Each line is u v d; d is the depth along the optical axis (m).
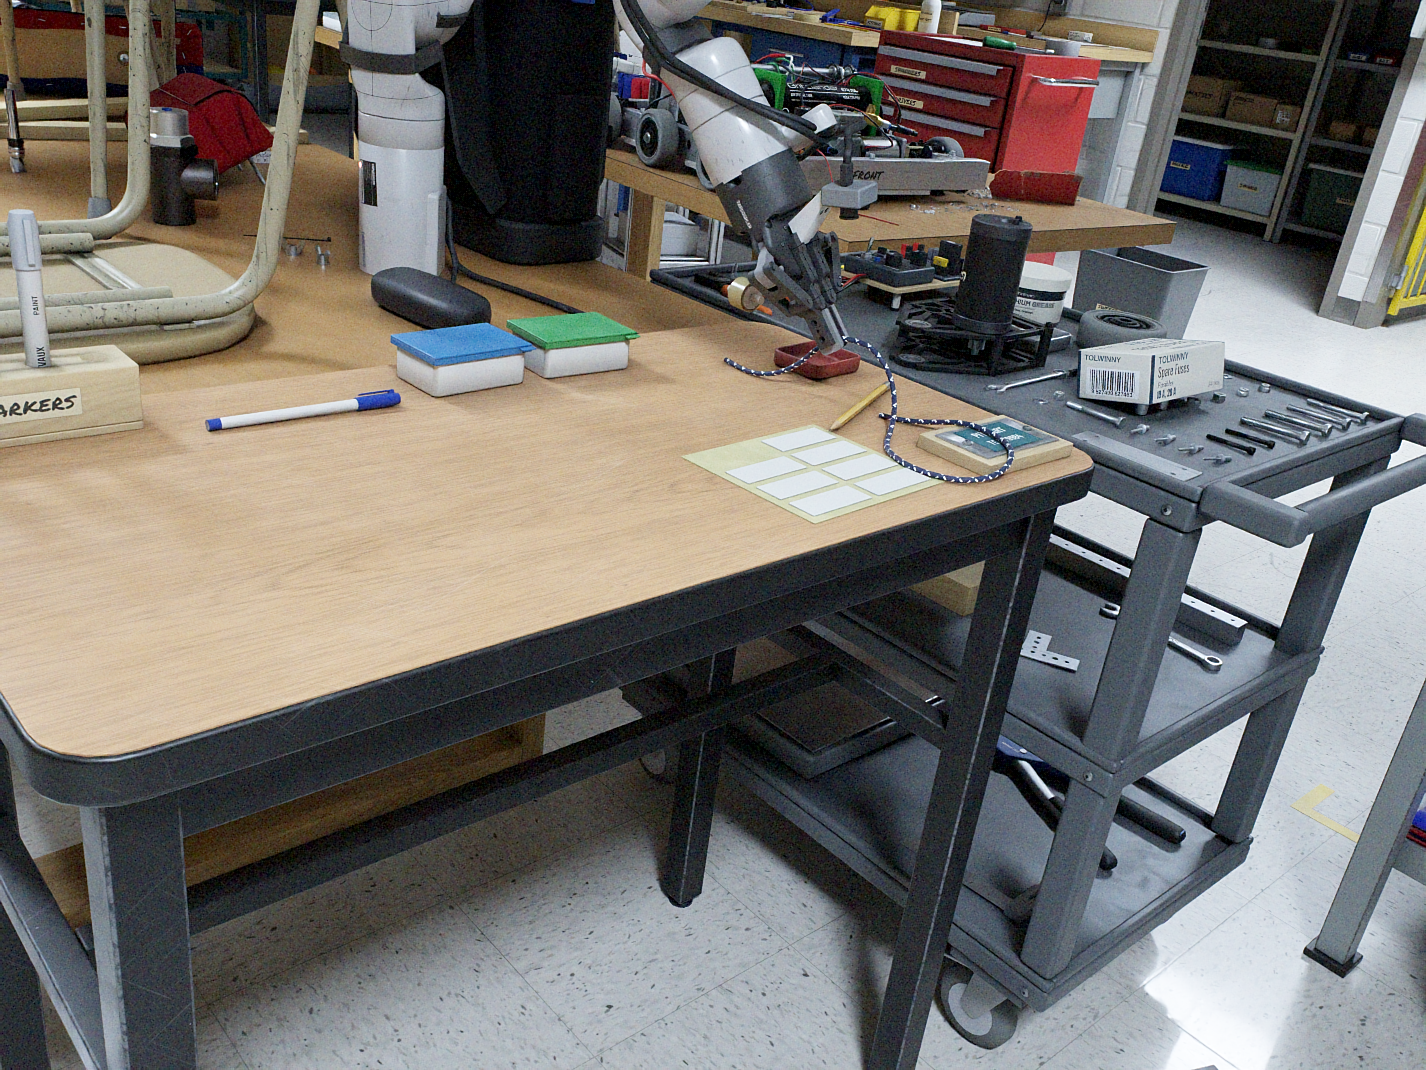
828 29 4.370
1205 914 1.747
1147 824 1.612
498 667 0.706
